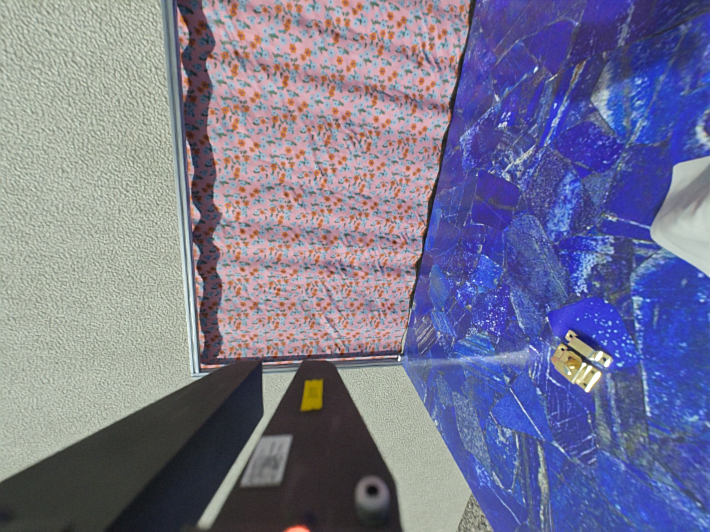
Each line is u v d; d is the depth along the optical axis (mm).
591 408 318
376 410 1126
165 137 641
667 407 255
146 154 643
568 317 350
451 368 593
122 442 64
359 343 819
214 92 531
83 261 688
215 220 612
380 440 1196
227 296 676
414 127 646
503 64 487
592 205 329
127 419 73
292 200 632
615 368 297
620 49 308
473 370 523
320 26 536
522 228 428
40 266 669
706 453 230
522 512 401
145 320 775
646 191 279
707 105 240
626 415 285
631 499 278
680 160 255
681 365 247
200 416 73
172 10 452
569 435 341
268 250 658
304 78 556
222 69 517
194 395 84
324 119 593
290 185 625
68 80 568
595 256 323
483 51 543
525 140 431
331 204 658
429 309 700
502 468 442
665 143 266
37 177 610
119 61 577
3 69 540
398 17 557
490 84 518
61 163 611
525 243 421
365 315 779
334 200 658
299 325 741
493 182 496
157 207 686
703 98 243
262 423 1005
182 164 528
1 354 716
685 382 244
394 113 616
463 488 1500
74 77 569
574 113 356
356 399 1077
